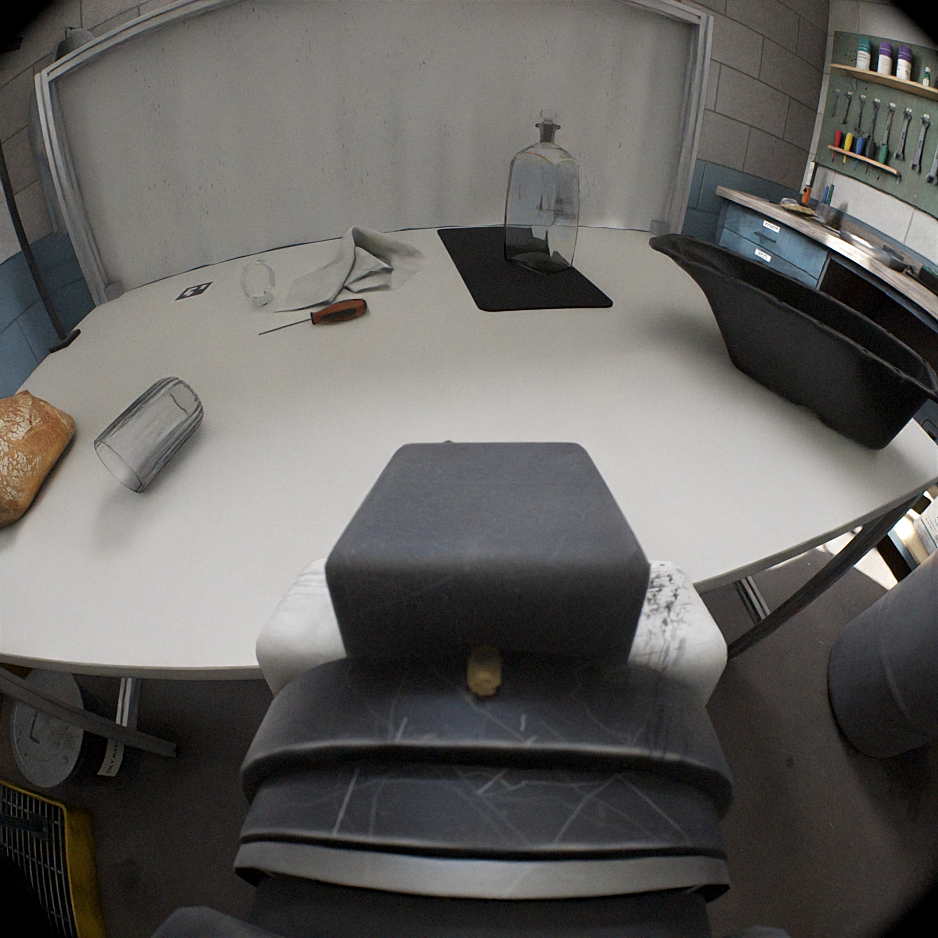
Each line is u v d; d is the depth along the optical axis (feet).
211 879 1.618
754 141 4.093
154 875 1.486
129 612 0.728
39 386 1.491
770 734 2.417
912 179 2.519
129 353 1.611
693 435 1.162
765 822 1.896
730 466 1.071
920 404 0.870
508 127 2.309
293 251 2.518
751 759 2.304
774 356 1.240
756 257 4.444
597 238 2.697
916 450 1.152
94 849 1.427
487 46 1.818
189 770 2.220
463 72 1.956
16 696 1.024
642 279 2.104
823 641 2.917
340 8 1.447
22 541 0.817
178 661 0.669
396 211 2.643
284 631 0.177
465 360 1.420
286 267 2.260
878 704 1.868
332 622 0.184
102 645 0.658
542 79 2.050
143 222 2.121
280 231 2.564
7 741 1.761
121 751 1.945
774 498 0.984
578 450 0.199
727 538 0.899
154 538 0.878
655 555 0.874
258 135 1.991
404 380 1.334
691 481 1.031
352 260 1.946
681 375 1.396
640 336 1.592
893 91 1.973
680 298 1.944
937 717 1.312
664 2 1.443
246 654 0.701
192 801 2.044
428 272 2.056
